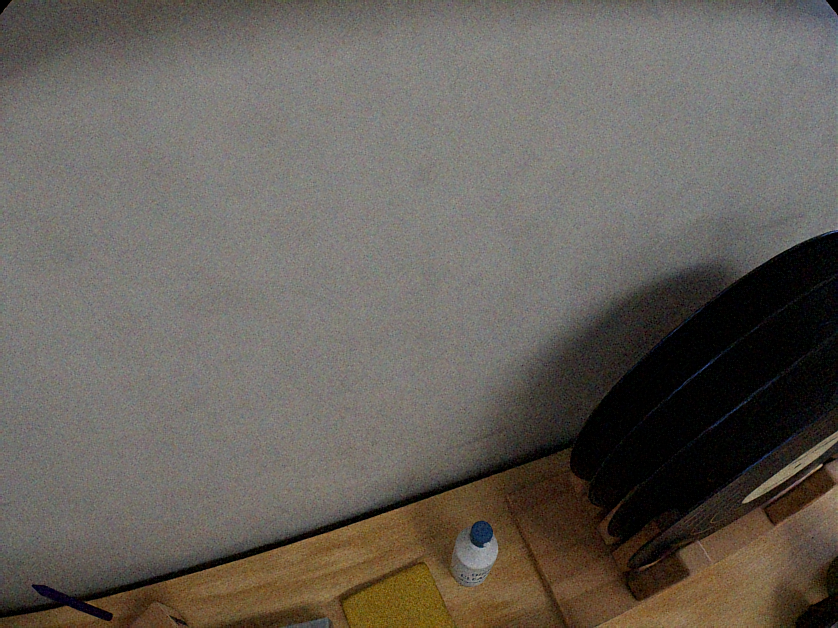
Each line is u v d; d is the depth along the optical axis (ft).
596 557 1.348
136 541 1.194
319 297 0.784
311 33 0.489
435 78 0.577
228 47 0.470
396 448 1.294
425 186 0.694
